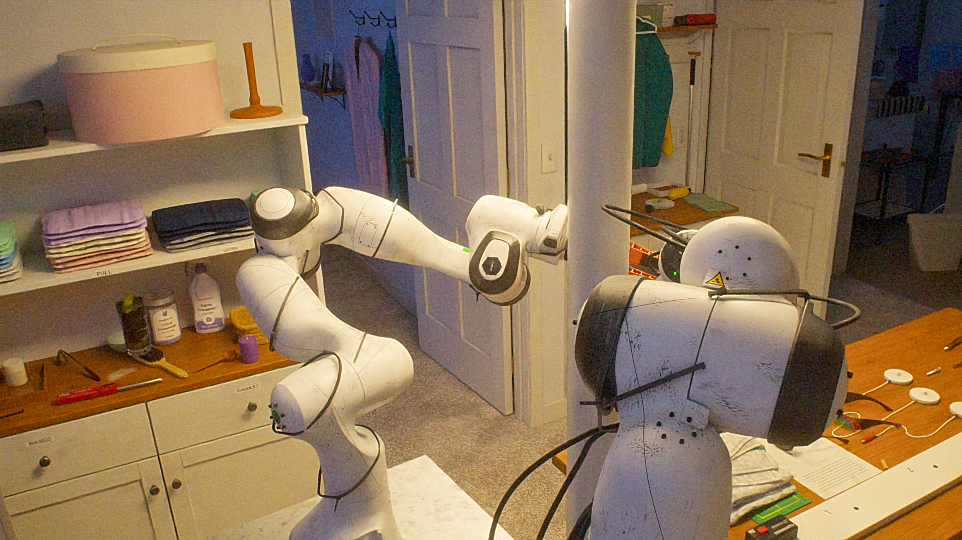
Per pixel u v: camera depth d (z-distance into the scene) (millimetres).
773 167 3644
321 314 1287
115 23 2103
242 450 2230
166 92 1862
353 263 5268
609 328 613
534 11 2690
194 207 2202
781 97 3526
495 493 2867
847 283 4617
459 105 3140
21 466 1936
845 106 3204
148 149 2223
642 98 3477
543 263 3058
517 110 2841
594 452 1198
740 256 646
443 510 1474
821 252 3471
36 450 1943
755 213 3812
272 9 2278
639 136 3529
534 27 2709
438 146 3371
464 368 3605
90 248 1994
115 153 2184
